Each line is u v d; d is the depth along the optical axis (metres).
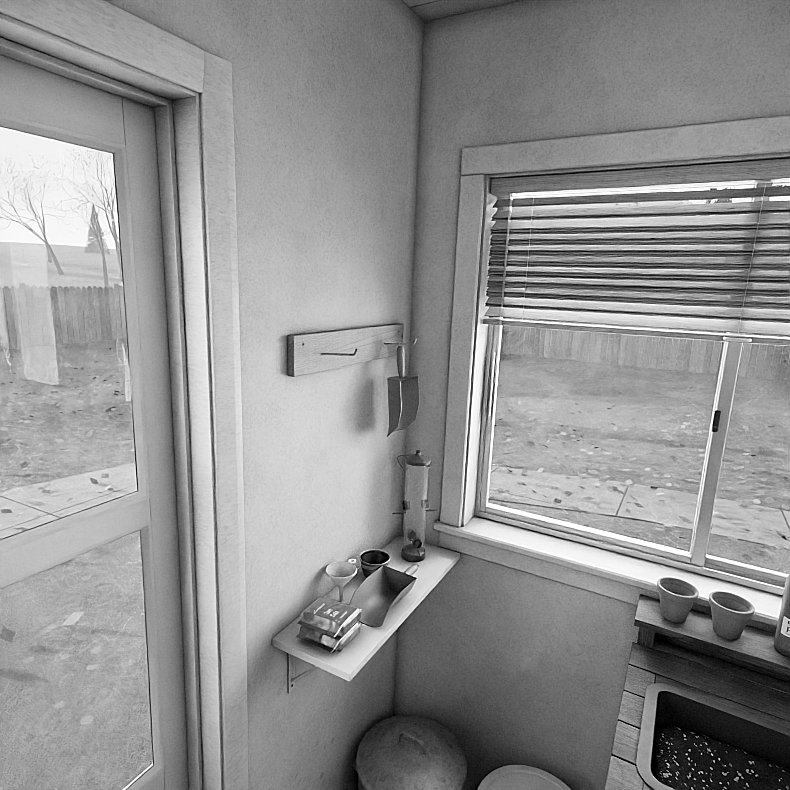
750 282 1.245
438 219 1.562
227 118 0.934
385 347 1.507
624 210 1.360
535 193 1.459
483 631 1.721
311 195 1.175
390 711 1.934
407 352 1.671
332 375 1.336
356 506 1.527
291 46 1.065
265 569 1.212
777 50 1.141
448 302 1.589
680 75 1.226
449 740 1.664
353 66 1.244
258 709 1.262
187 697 1.173
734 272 1.266
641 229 1.334
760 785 1.111
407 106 1.473
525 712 1.695
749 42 1.160
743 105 1.181
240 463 1.074
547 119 1.375
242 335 1.052
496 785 1.550
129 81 0.837
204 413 1.013
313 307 1.233
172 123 0.924
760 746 1.156
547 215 1.436
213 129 0.917
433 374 1.653
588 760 1.619
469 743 1.820
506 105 1.418
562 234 1.444
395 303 1.563
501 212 1.522
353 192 1.309
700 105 1.217
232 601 1.114
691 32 1.205
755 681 1.281
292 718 1.391
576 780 1.649
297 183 1.131
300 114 1.112
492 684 1.737
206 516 1.060
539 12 1.345
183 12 0.854
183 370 1.010
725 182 1.241
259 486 1.156
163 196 0.953
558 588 1.572
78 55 0.746
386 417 1.610
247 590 1.169
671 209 1.308
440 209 1.554
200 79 0.883
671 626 1.305
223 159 0.939
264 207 1.058
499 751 1.767
